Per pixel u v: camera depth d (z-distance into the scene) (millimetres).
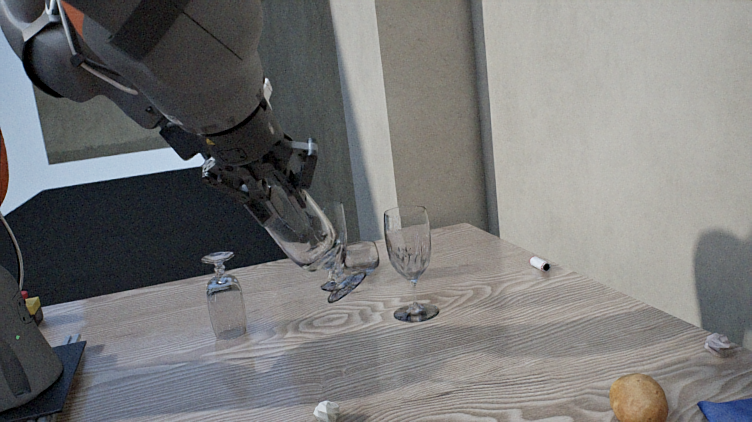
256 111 563
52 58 633
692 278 1135
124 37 389
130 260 4724
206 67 435
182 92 487
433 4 1774
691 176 1096
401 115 1800
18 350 958
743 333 1035
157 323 1327
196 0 399
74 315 1436
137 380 1065
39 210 7649
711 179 1052
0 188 982
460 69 1833
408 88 1793
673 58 1088
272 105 4342
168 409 954
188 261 4506
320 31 2448
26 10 695
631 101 1216
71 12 433
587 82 1342
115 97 689
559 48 1420
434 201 1878
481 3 1744
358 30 1925
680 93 1087
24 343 972
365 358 1050
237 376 1040
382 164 1924
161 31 389
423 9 1768
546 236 1619
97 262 4777
